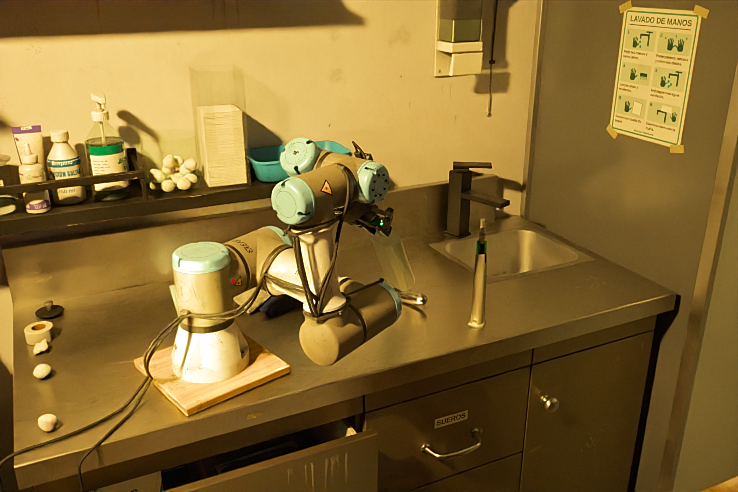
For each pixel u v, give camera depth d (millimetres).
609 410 1546
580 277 1538
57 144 1292
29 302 1411
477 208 1831
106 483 1060
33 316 1370
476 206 1828
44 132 1340
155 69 1390
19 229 1245
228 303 1122
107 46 1338
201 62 1425
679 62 1395
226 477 1086
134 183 1443
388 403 1255
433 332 1308
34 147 1303
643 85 1487
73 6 1291
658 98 1457
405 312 1384
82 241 1416
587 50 1620
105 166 1311
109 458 1017
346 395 1171
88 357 1226
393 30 1586
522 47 1754
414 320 1352
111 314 1377
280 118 1538
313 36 1509
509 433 1426
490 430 1398
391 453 1300
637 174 1544
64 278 1425
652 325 1512
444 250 1682
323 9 1499
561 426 1492
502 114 1795
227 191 1391
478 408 1361
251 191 1414
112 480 1063
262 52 1472
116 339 1285
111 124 1389
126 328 1324
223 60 1442
